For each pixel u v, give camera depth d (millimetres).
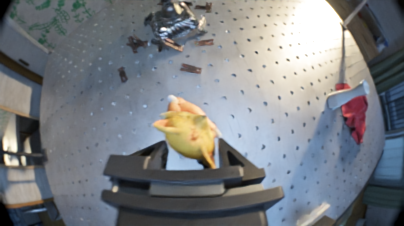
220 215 55
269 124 338
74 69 389
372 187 711
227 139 333
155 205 56
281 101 350
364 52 680
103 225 272
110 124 343
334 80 364
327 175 301
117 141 333
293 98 351
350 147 311
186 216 55
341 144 317
